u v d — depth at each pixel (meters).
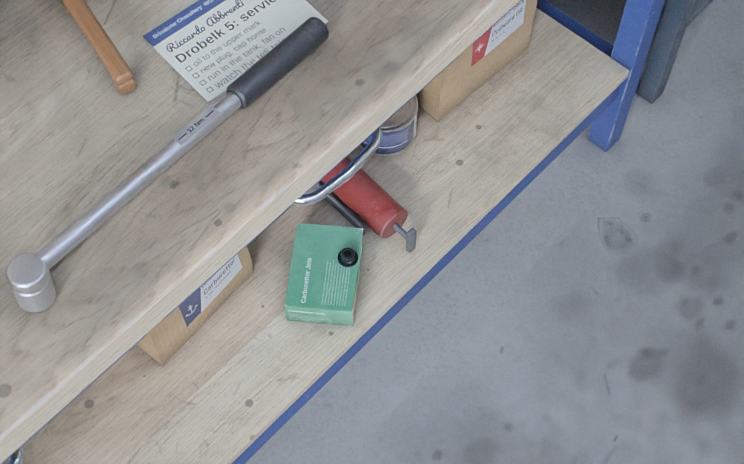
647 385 1.957
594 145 2.187
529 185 2.145
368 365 1.974
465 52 1.808
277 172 1.094
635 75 2.001
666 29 2.061
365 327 1.738
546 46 1.989
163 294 1.034
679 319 2.016
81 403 1.680
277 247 1.802
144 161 1.100
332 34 1.172
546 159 1.943
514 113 1.922
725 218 2.112
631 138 2.195
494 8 1.198
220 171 1.094
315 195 1.195
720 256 2.075
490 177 1.863
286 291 1.766
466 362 1.977
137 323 1.027
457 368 1.972
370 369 1.971
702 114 2.221
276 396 1.685
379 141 1.229
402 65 1.154
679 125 2.209
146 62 1.155
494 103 1.932
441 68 1.190
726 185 2.145
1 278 1.041
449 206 1.837
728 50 2.294
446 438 1.913
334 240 1.751
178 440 1.653
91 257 1.051
